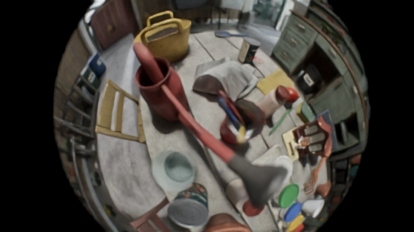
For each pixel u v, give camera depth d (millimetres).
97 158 506
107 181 432
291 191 131
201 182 194
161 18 1197
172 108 188
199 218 89
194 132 152
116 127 296
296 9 519
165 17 1219
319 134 141
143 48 99
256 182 60
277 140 241
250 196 56
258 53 406
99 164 484
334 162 467
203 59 353
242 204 106
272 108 213
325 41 293
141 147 667
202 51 377
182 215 88
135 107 807
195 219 87
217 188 189
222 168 211
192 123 139
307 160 209
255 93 301
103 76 1012
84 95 477
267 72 350
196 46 394
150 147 218
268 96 214
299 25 492
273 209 147
